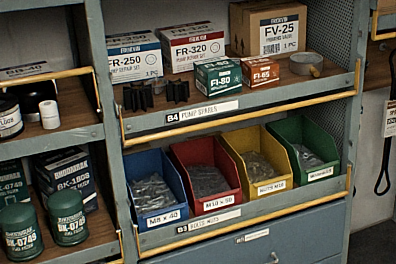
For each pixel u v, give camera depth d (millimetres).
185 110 1429
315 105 1929
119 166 1413
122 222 1489
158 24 1739
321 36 1795
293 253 1825
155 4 1707
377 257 2301
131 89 1413
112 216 1721
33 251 1448
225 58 1551
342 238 1905
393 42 2023
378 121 2367
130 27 1703
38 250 1462
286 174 1756
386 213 2658
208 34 1636
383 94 2312
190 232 1611
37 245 1455
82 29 1435
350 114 1707
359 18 1560
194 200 1590
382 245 2368
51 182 1509
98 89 1301
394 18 1617
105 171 1637
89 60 1439
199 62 1524
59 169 1507
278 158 1787
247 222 1662
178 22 1766
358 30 1574
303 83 1567
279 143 1759
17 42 1573
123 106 1450
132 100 1399
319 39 1811
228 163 1709
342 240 1910
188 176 1600
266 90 1519
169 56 1624
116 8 1658
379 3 1604
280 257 1804
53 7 1577
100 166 1731
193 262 1642
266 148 1860
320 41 1808
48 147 1305
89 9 1213
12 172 1557
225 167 1745
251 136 1875
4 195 1575
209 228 1638
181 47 1610
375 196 2568
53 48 1625
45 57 1625
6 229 1396
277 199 1713
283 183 1716
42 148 1299
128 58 1549
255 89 1549
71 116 1398
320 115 1911
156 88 1498
